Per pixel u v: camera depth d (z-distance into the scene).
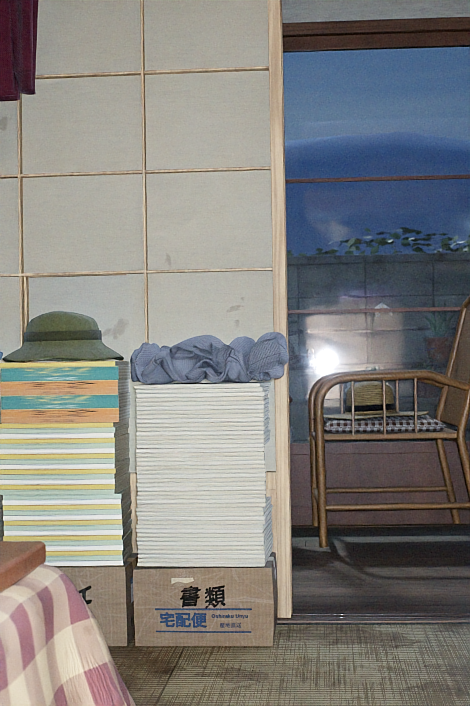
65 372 2.505
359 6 4.283
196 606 2.458
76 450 2.497
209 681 2.184
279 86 2.715
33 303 2.820
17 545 1.370
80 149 2.776
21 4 2.642
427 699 2.037
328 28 4.285
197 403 2.473
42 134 2.783
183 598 2.460
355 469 4.294
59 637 1.317
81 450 2.496
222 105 2.751
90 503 2.500
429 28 4.257
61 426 2.497
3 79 2.643
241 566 2.457
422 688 2.108
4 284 2.787
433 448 4.264
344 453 4.289
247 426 2.463
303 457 4.309
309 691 2.104
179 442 2.474
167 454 2.468
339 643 2.468
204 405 2.470
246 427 2.463
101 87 2.774
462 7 4.254
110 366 2.499
